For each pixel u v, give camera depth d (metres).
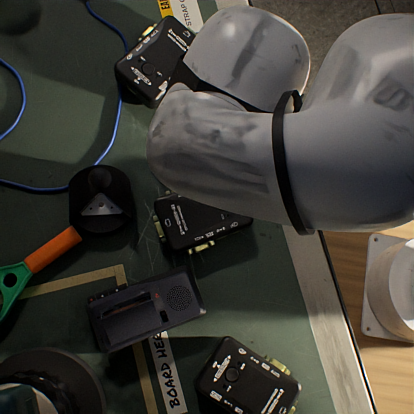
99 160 0.633
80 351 0.591
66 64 0.656
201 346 0.604
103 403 0.425
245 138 0.297
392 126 0.268
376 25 0.304
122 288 0.589
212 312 0.613
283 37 0.342
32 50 0.656
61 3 0.672
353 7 1.747
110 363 0.591
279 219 0.325
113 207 0.608
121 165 0.637
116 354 0.594
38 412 0.285
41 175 0.626
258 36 0.337
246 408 0.570
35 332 0.590
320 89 0.297
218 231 0.606
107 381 0.587
